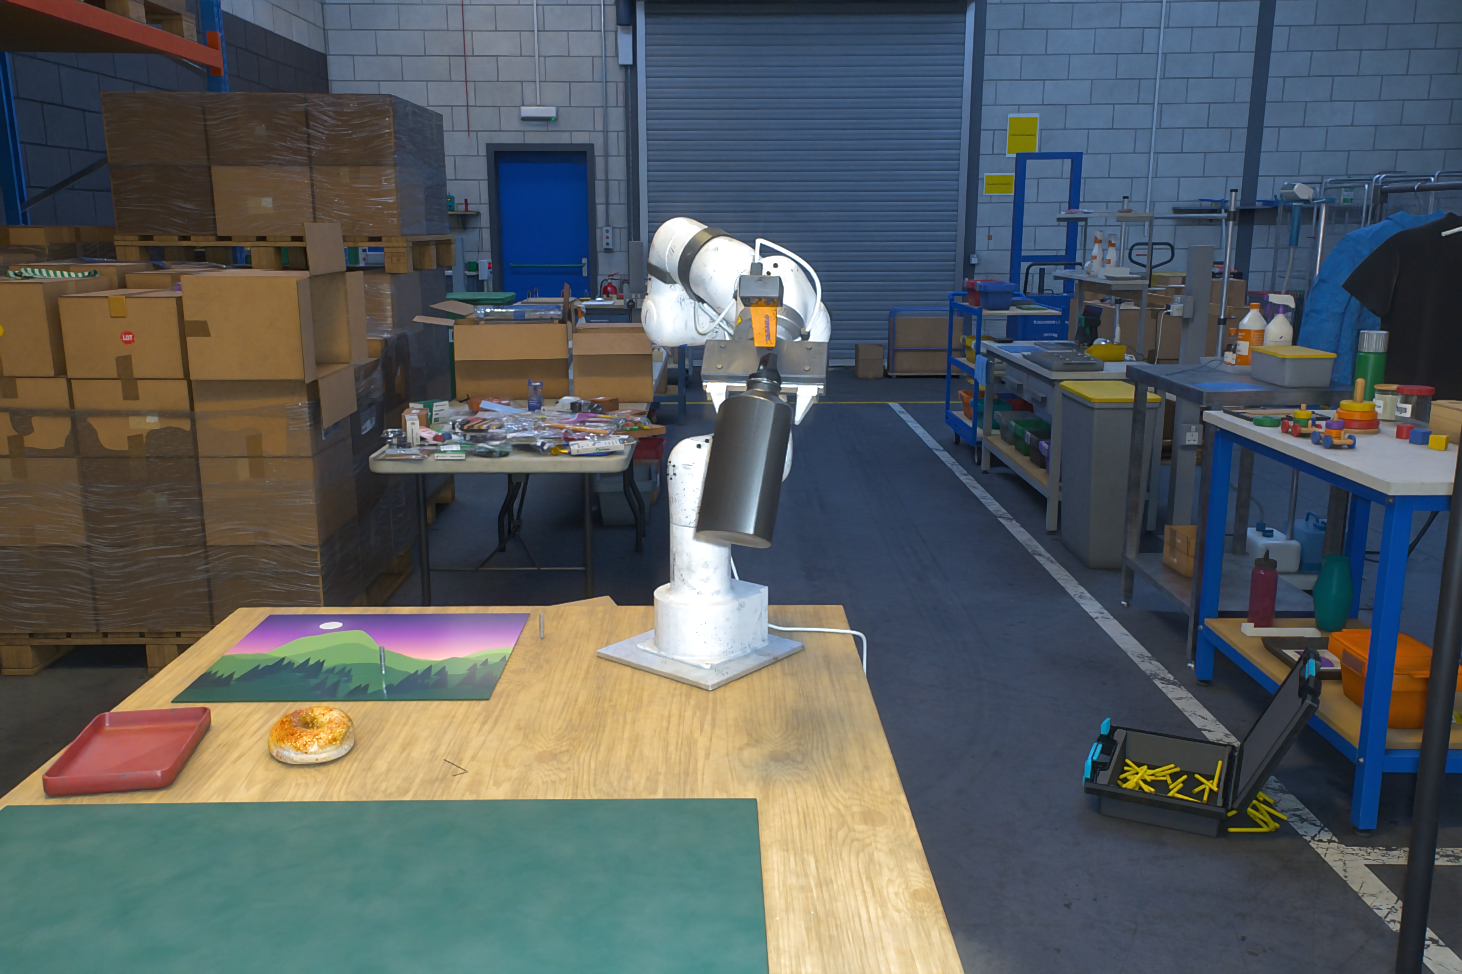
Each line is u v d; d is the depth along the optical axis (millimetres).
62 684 3878
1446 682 1689
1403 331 3833
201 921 1012
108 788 1243
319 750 1300
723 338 1613
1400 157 11933
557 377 4777
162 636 3930
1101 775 3035
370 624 1753
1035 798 3090
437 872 1083
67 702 3733
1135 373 4368
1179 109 11827
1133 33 11679
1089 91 11787
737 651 1599
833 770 1289
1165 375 4150
